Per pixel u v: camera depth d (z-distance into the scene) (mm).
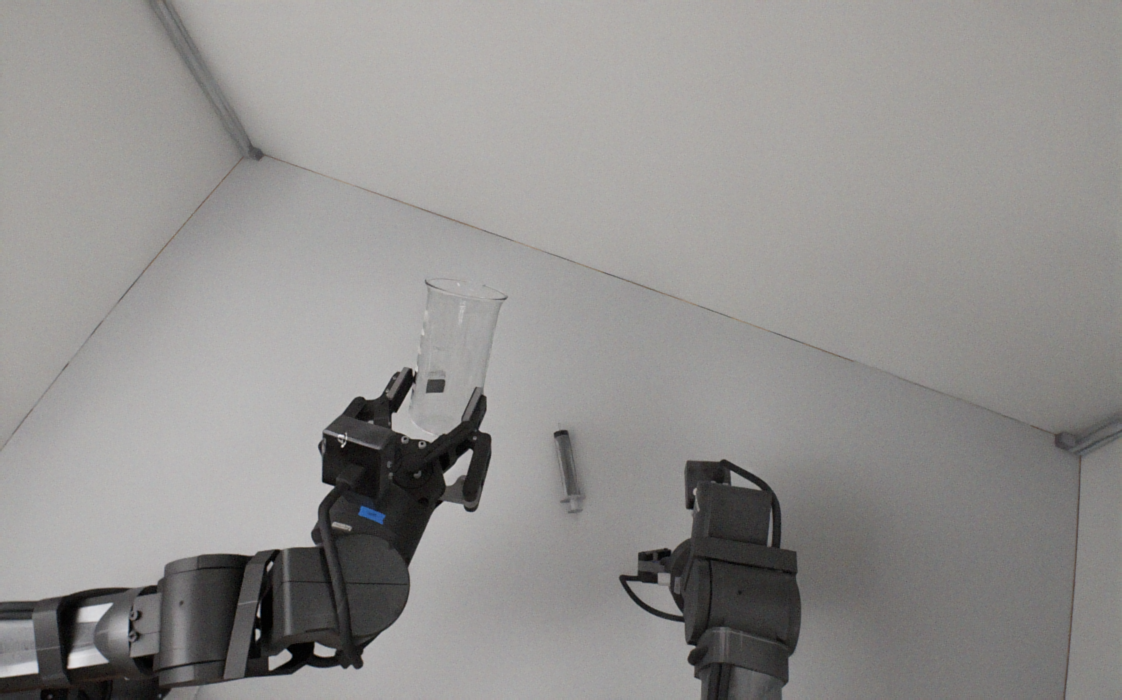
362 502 413
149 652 331
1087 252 577
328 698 698
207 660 329
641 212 827
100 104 845
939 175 586
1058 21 430
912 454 823
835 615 728
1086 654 660
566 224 922
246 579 361
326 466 390
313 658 390
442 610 746
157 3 852
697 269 877
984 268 652
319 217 1061
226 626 345
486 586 758
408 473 467
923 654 701
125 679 648
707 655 381
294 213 1068
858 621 723
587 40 635
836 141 607
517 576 764
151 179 972
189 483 832
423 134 886
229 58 929
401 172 994
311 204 1077
